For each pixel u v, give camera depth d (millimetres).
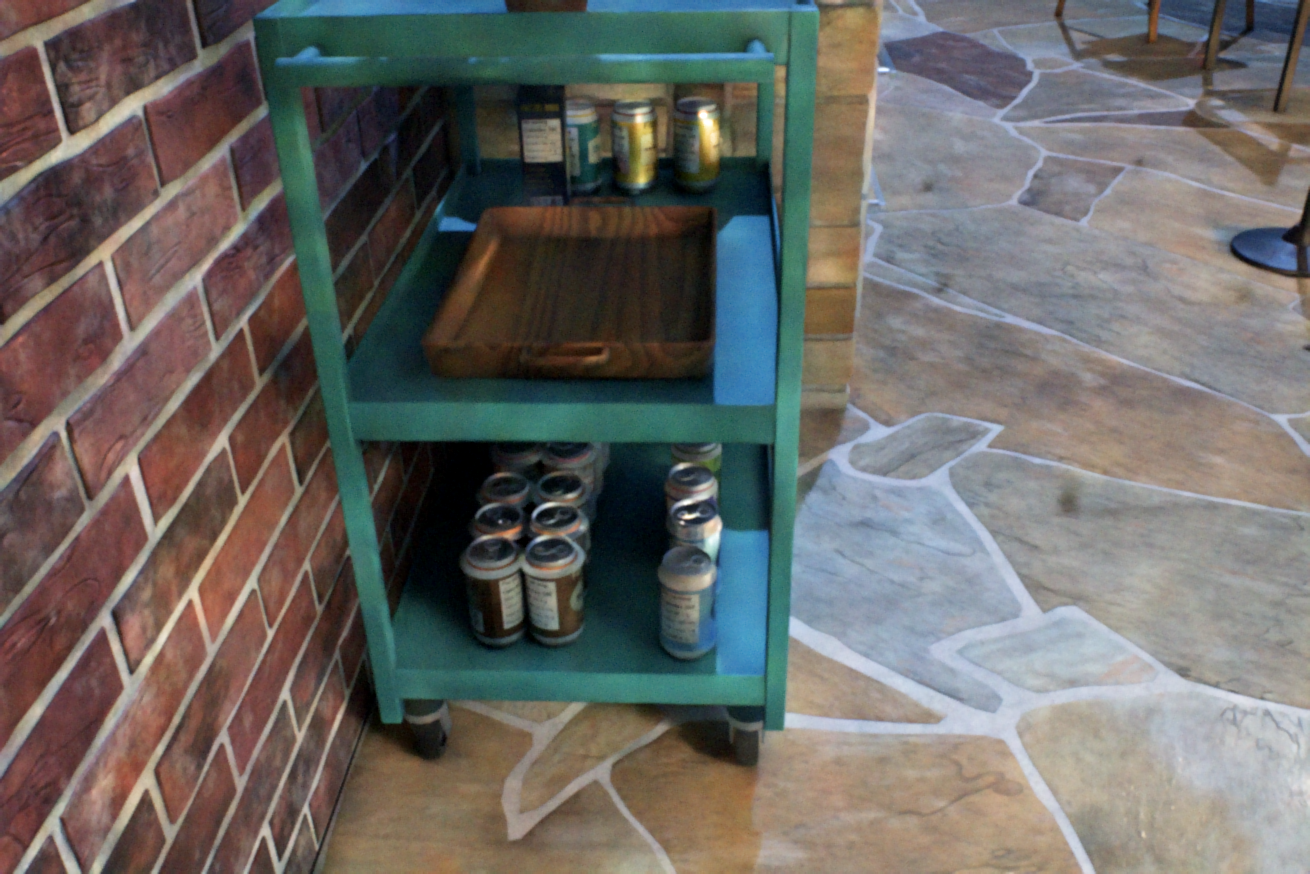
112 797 887
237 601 1121
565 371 1229
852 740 1481
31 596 780
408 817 1392
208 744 1051
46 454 792
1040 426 2119
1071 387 2238
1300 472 1974
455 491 1686
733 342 1304
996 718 1511
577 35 977
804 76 982
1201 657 1596
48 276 793
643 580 1502
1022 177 3245
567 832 1368
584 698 1347
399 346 1314
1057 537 1834
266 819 1198
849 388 2254
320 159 1341
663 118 1912
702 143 1673
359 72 929
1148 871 1305
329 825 1409
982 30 4749
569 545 1367
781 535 1217
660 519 1616
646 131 1668
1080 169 3291
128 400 904
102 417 866
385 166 1601
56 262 802
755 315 1362
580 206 1550
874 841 1348
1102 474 1985
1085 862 1320
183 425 999
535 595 1357
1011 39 4603
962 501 1927
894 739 1481
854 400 2213
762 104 1729
